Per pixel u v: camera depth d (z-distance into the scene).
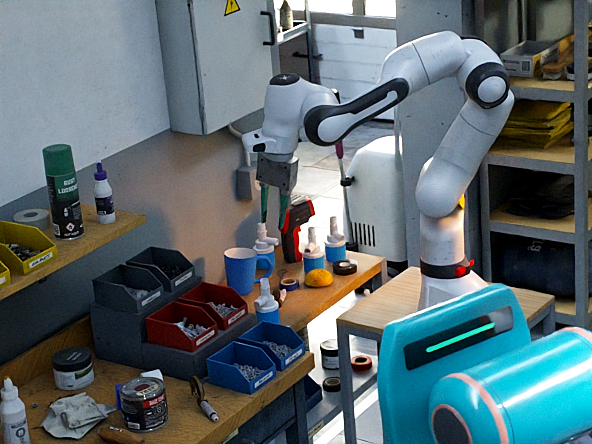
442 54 3.249
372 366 4.003
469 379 1.687
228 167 3.828
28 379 3.244
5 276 2.830
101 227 3.103
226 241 3.869
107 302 3.262
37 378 3.263
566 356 1.739
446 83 4.954
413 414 1.820
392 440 1.817
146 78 3.487
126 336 3.250
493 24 5.057
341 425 4.702
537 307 3.585
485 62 3.268
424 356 1.814
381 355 1.802
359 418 4.740
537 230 5.040
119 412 3.077
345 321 3.601
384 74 3.240
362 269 3.851
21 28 3.112
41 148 3.214
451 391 1.693
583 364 1.737
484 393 1.669
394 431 1.811
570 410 1.713
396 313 3.615
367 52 7.679
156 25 3.492
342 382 3.680
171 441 2.941
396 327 1.795
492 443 1.659
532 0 5.203
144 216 3.152
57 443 2.975
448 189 3.394
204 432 2.965
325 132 3.197
